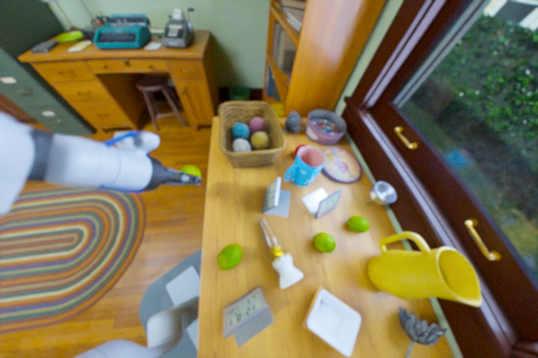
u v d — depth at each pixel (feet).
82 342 2.361
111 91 3.850
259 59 5.470
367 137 2.034
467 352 1.046
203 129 5.532
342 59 2.017
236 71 5.714
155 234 3.507
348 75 2.226
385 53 1.619
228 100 6.628
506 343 0.852
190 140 5.175
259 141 1.812
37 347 2.203
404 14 1.348
